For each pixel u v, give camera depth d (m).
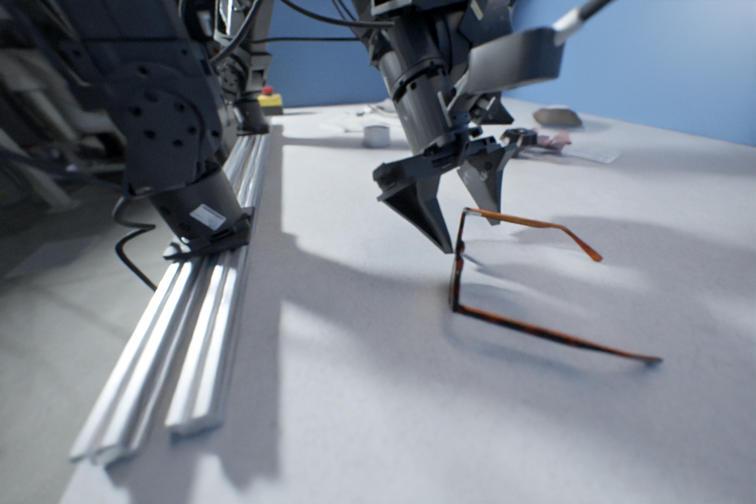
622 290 0.198
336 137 0.572
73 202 1.831
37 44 0.114
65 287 1.172
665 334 0.167
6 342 0.949
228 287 0.181
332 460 0.118
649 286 0.201
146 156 0.153
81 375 0.845
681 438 0.123
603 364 0.152
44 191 1.683
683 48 0.531
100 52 0.131
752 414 0.130
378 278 0.213
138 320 1.018
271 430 0.128
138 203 1.834
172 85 0.143
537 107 0.827
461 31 0.190
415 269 0.221
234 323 0.170
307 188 0.358
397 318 0.181
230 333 0.164
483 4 0.189
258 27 0.405
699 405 0.134
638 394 0.139
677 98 0.554
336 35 0.794
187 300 0.187
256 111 0.509
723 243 0.243
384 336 0.169
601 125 0.621
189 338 0.171
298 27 0.753
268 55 0.458
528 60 0.132
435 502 0.107
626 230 0.263
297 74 0.826
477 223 0.278
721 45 0.484
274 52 0.773
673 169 0.392
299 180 0.381
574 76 0.744
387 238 0.259
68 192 1.993
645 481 0.111
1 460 0.669
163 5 0.131
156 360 0.142
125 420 0.116
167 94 0.140
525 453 0.119
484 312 0.151
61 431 0.719
